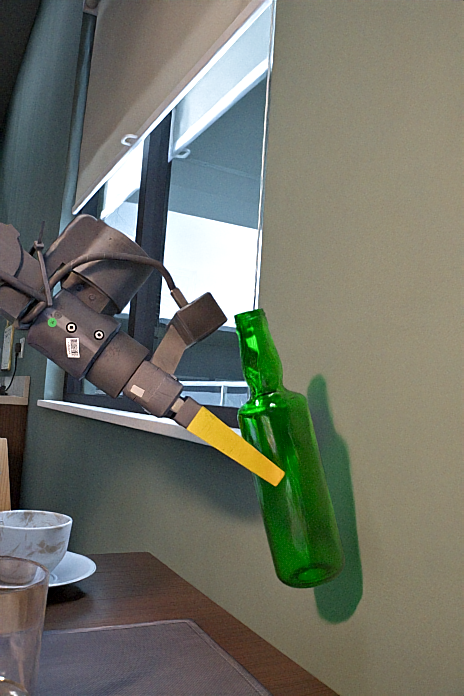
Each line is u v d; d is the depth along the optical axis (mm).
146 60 1405
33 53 3457
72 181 2027
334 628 537
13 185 3622
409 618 458
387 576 485
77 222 461
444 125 475
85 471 1384
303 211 653
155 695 407
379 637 485
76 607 569
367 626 499
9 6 3524
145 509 1004
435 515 446
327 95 632
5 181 4189
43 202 2403
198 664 460
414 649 450
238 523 715
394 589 476
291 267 664
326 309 598
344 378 562
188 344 461
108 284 458
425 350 473
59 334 444
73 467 1494
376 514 504
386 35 551
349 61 601
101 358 452
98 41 1973
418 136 502
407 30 525
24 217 2932
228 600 719
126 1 1673
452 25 476
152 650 480
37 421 2025
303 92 676
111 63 1748
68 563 666
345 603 528
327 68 636
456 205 457
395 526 483
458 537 425
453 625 420
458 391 439
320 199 626
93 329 450
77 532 1401
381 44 557
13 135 4023
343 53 612
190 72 1101
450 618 423
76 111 2043
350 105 593
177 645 493
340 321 575
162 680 430
